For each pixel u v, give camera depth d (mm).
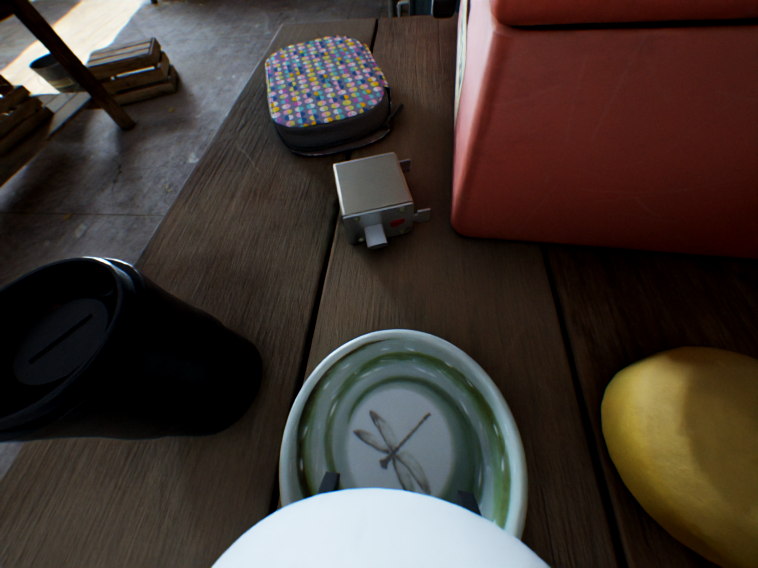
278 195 226
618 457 113
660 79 96
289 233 205
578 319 157
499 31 96
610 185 135
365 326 164
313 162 243
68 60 1564
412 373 139
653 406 104
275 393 149
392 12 1867
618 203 143
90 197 1590
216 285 187
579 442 128
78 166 1753
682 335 148
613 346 148
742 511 85
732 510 86
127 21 3059
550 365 145
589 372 143
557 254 179
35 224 1512
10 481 138
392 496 54
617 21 86
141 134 1882
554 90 104
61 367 81
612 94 102
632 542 110
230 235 208
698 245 159
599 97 104
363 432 129
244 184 236
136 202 1537
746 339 145
